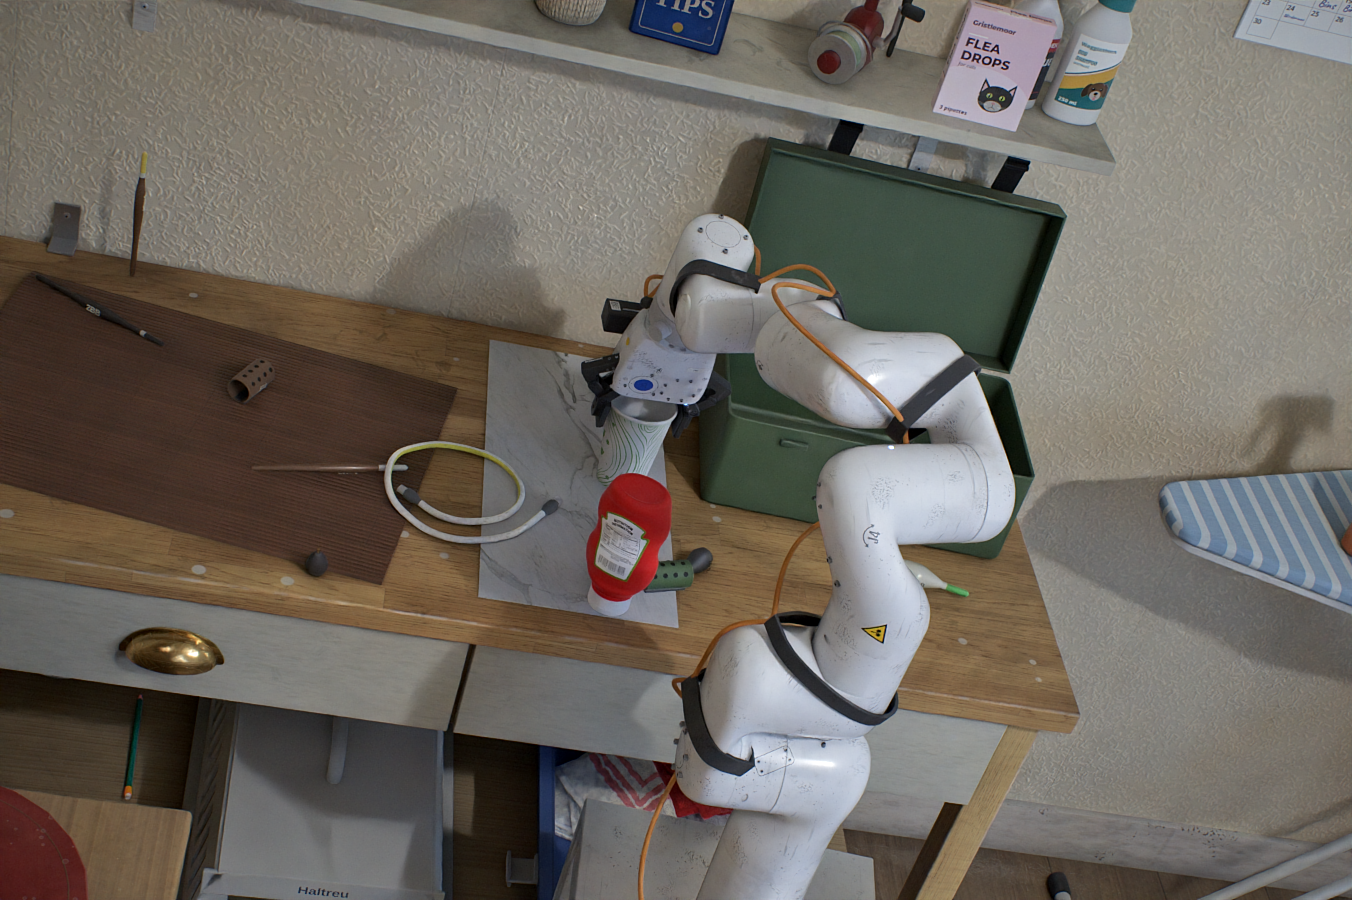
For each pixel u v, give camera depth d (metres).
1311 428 2.522
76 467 1.914
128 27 2.091
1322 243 2.346
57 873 1.295
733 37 2.054
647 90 2.171
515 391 2.225
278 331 2.203
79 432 1.959
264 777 2.243
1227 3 2.144
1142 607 2.702
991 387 2.298
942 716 2.017
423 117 2.176
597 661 1.925
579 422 2.207
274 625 1.888
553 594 1.948
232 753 2.264
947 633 2.067
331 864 2.164
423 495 2.027
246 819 2.185
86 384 2.026
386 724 2.363
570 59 1.938
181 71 2.125
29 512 1.849
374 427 2.095
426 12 1.904
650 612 1.964
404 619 1.876
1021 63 1.995
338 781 2.264
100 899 1.412
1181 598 2.696
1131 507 2.588
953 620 2.088
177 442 1.986
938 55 2.164
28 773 2.360
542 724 1.992
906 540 1.549
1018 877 2.941
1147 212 2.305
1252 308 2.400
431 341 2.267
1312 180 2.291
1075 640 2.734
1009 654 2.065
